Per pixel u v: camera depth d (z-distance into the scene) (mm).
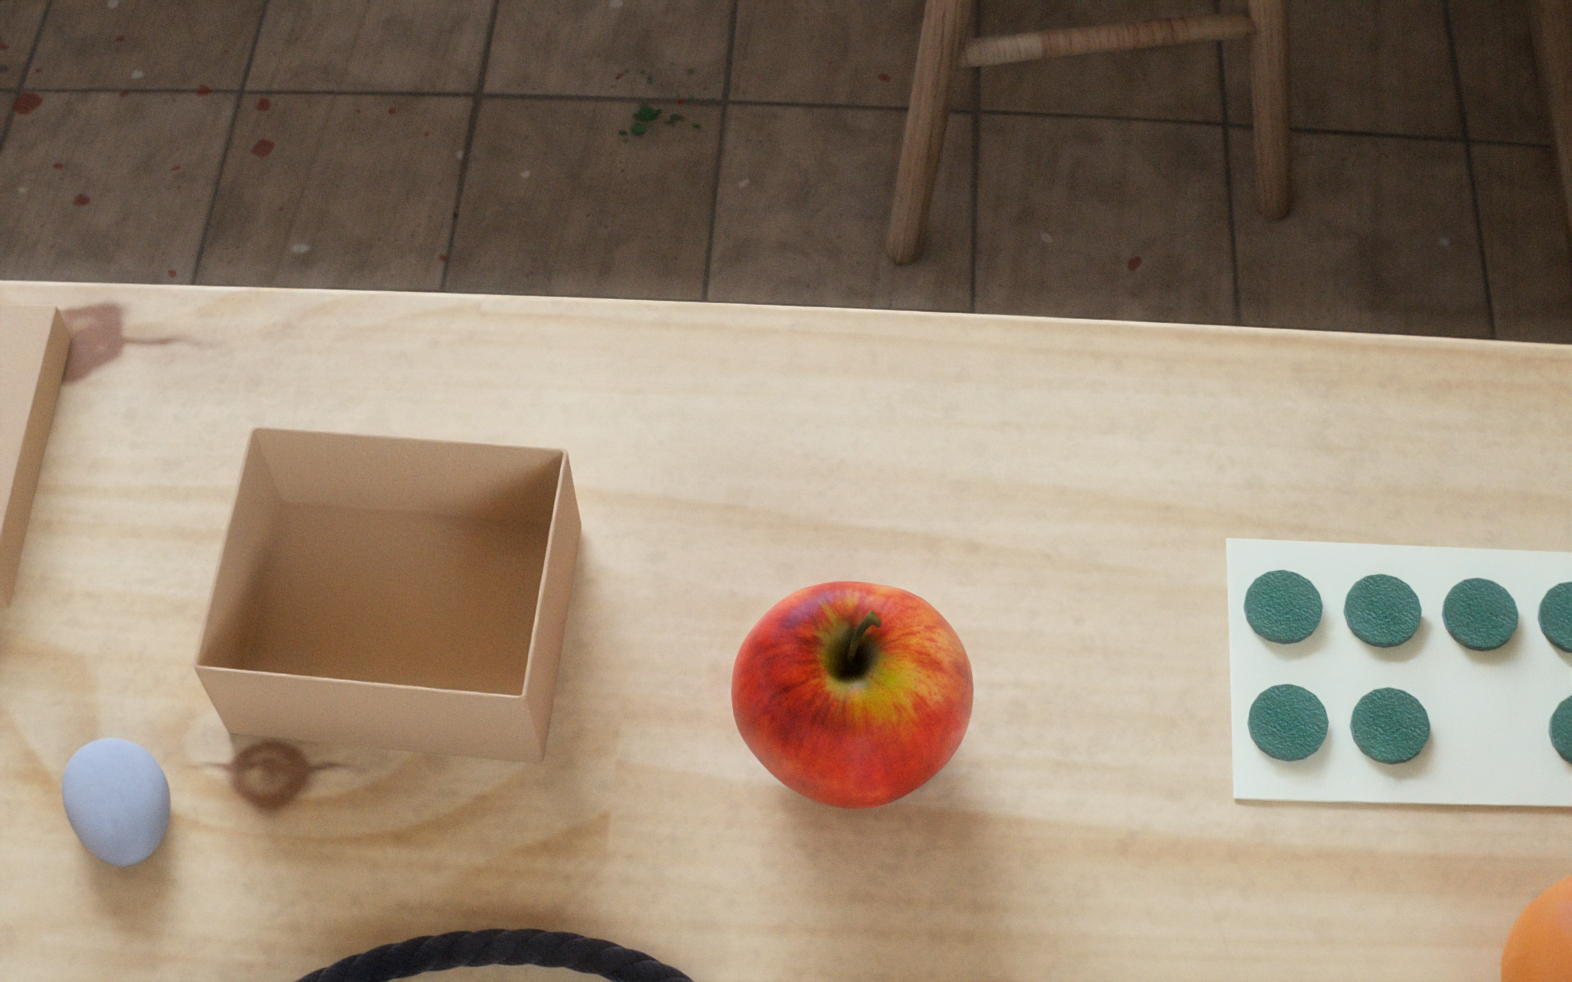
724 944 659
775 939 660
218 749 694
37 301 785
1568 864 664
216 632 676
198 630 716
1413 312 1744
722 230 1794
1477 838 670
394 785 687
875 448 746
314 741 694
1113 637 709
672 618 715
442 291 1772
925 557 725
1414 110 1850
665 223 1801
